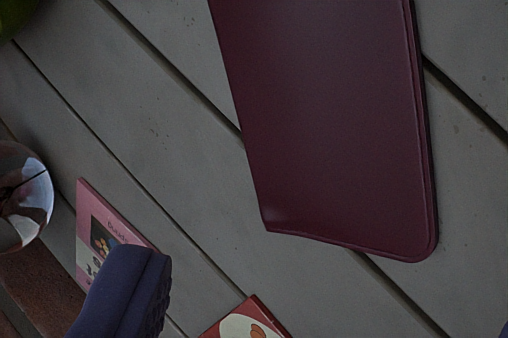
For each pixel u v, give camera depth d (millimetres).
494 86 192
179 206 339
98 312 94
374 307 277
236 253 325
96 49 323
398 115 216
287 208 271
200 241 342
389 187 234
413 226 235
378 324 280
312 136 243
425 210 228
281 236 295
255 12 225
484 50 189
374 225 247
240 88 252
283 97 241
